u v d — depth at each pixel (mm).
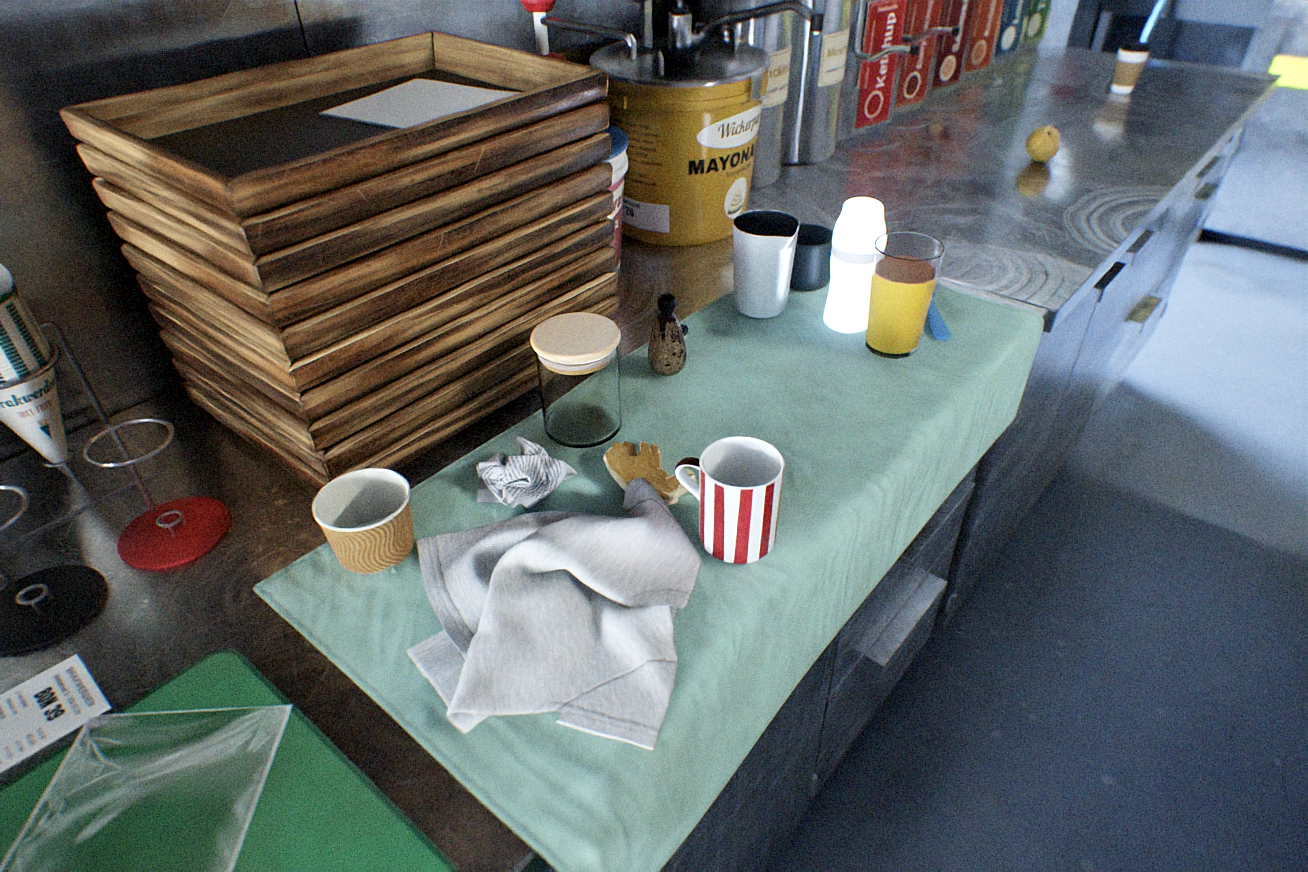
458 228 867
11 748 684
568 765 663
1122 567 2055
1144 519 2188
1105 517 2194
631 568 808
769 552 845
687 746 714
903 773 1630
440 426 954
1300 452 2400
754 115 1340
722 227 1423
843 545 885
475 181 867
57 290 953
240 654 749
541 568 791
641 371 1113
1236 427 2494
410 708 706
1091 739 1688
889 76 1805
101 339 1006
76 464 963
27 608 794
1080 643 1874
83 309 979
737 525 794
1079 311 1515
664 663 728
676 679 723
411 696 715
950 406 1039
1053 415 1737
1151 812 1571
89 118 807
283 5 1020
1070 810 1573
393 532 807
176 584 822
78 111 821
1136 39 4054
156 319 968
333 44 1083
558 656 729
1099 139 1814
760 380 1093
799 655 900
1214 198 3379
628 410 1043
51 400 883
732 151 1340
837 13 1566
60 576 825
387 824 625
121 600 806
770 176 1621
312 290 765
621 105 1282
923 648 1864
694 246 1420
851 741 1489
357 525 871
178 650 759
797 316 1226
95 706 713
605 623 762
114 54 910
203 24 963
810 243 1309
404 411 910
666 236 1411
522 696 703
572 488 926
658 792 680
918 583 1426
